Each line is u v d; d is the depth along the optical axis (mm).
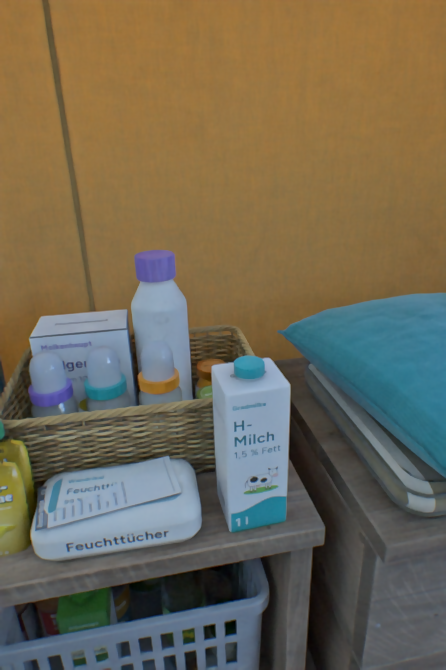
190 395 747
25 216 798
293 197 875
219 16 731
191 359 811
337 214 900
